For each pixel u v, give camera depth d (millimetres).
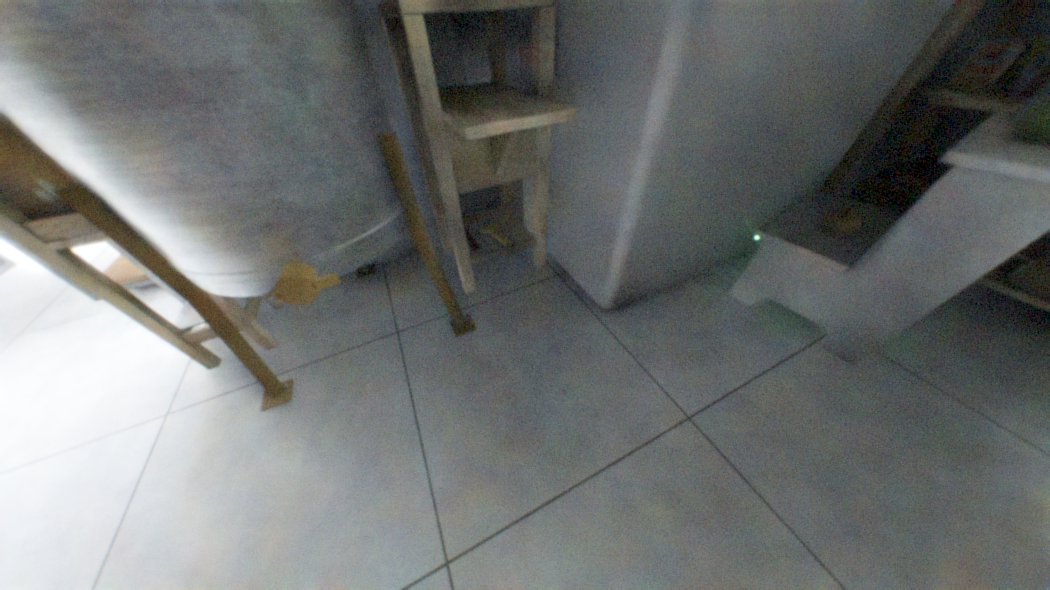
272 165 409
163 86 322
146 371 853
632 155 598
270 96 374
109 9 279
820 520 540
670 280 944
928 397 693
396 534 555
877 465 599
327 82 421
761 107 620
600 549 526
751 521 544
